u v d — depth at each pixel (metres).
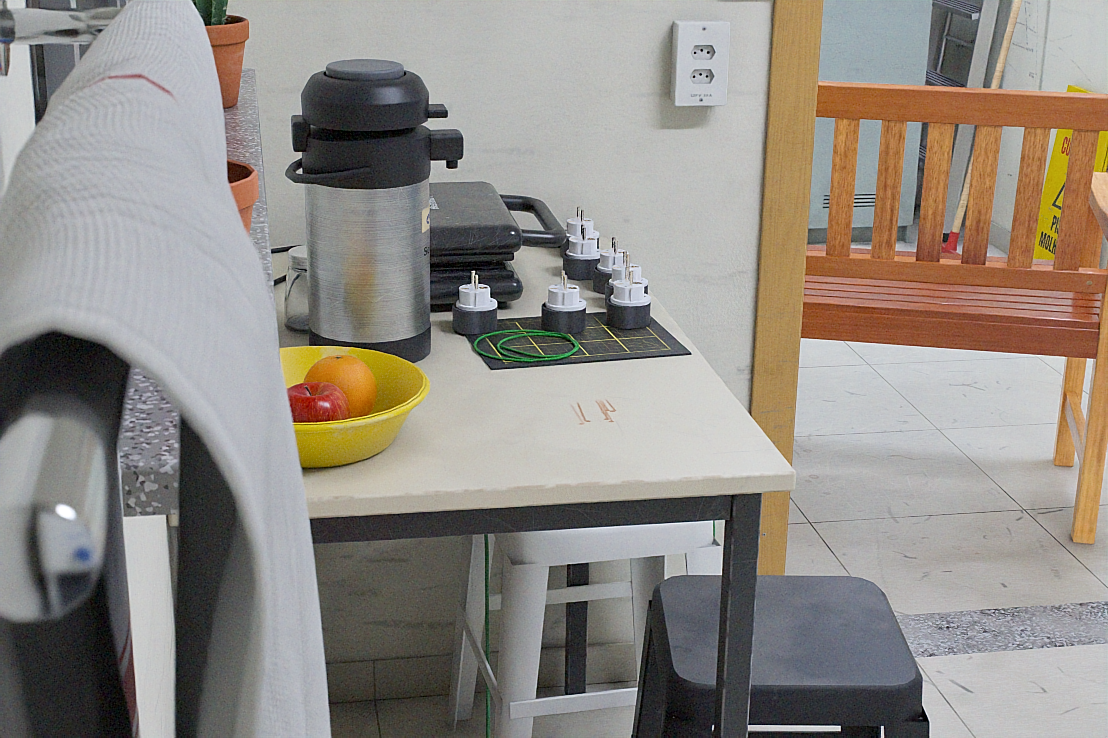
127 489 0.748
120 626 0.578
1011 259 3.135
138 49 0.463
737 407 1.826
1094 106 2.958
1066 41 4.857
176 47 0.483
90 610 0.381
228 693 0.266
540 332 2.048
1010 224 5.266
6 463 0.211
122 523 0.597
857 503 3.458
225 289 0.283
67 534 0.200
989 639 2.920
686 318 2.583
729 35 2.413
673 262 2.549
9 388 0.336
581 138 2.462
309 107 1.852
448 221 2.120
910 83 5.205
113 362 0.253
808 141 2.510
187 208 0.305
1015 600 3.060
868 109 3.037
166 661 1.480
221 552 0.360
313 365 1.732
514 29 2.394
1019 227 3.101
